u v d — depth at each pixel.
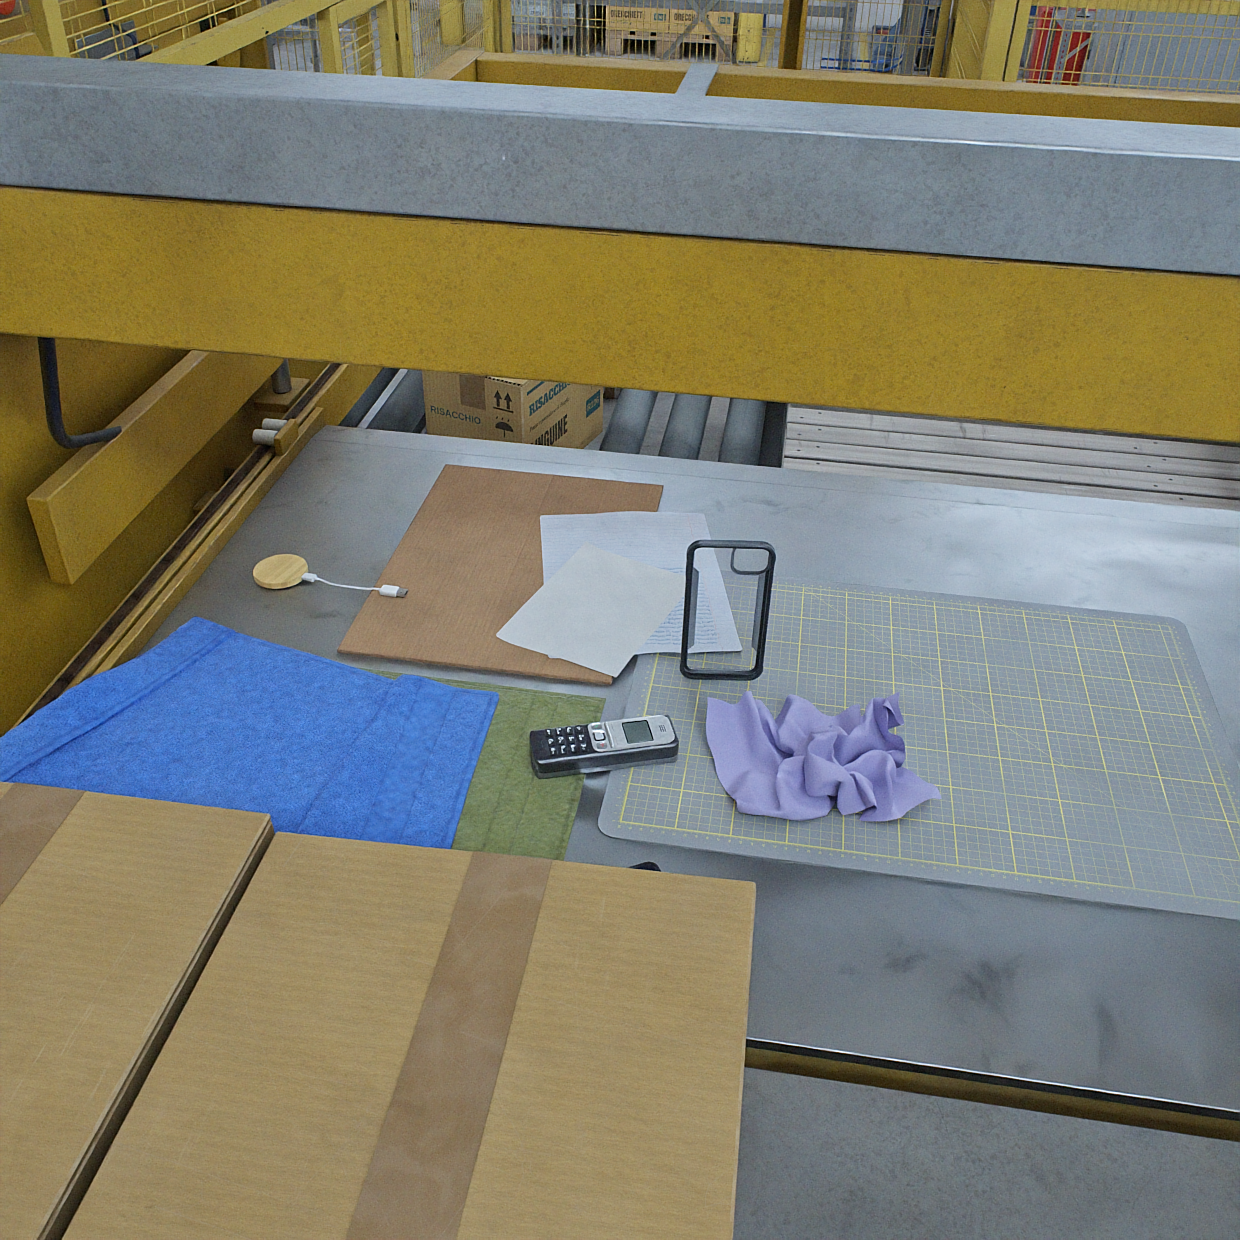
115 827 0.731
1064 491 1.873
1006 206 0.778
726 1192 0.554
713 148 0.786
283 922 0.679
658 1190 0.555
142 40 2.192
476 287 0.873
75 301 0.931
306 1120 0.581
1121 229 0.775
